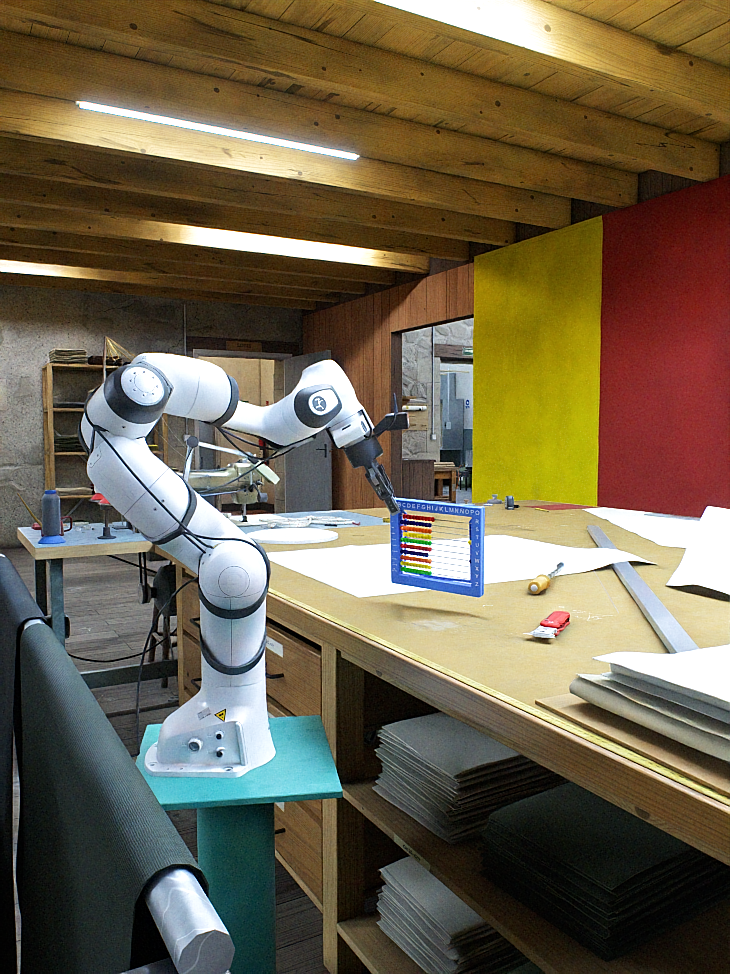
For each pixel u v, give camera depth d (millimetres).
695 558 1947
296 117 3812
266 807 1339
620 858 1151
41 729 570
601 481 5258
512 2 2898
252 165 4338
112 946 342
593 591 1826
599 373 5240
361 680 1653
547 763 1077
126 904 323
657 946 1114
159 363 1366
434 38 3261
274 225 5688
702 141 4369
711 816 775
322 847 1717
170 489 1269
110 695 3531
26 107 3763
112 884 347
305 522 3197
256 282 7537
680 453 4683
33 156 4334
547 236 5622
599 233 5192
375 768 1773
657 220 4766
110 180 4544
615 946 1089
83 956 409
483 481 6407
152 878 319
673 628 1405
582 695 1020
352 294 8379
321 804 1709
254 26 3066
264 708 1347
